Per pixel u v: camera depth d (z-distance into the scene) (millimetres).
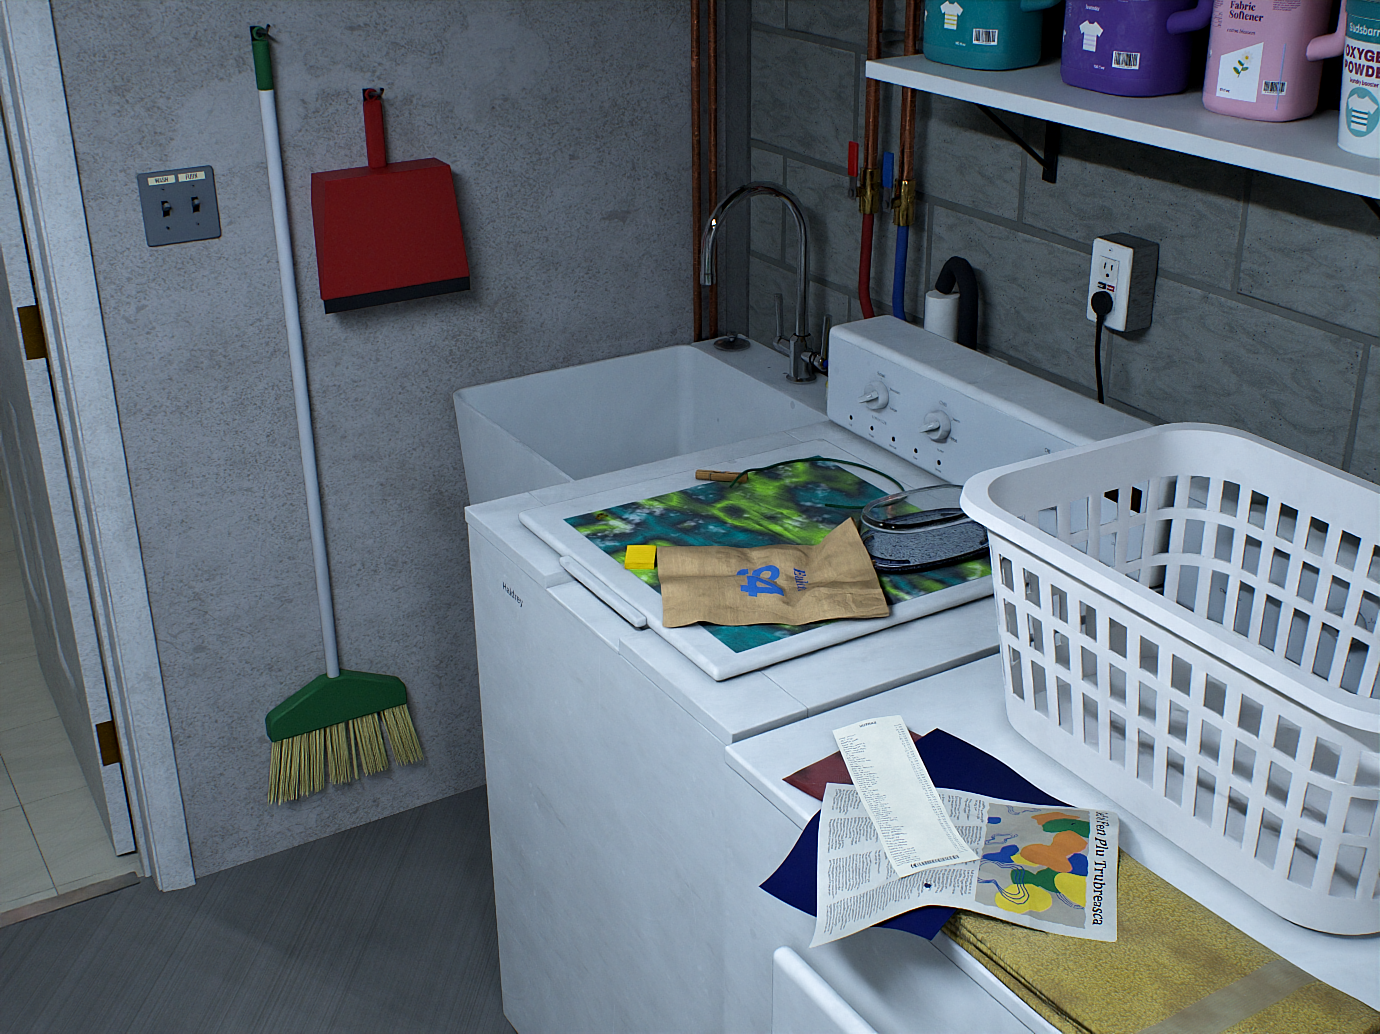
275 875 3005
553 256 2928
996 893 1424
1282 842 1400
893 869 1492
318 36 2573
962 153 2472
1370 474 1968
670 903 1965
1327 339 1978
